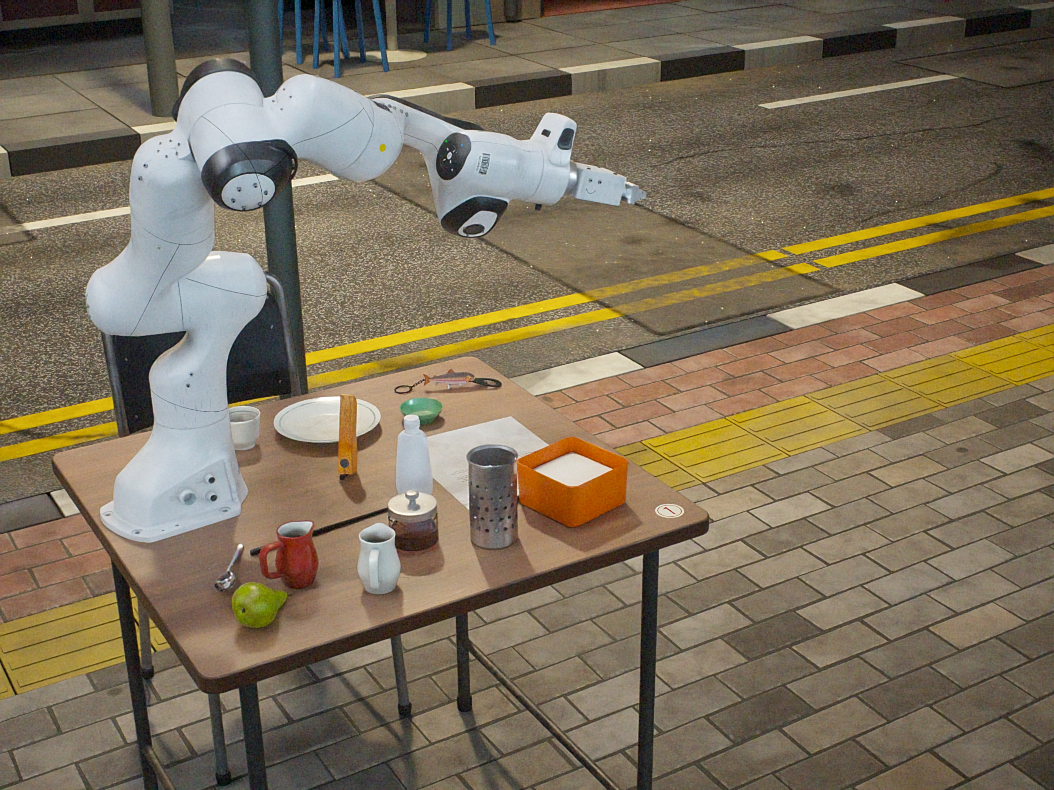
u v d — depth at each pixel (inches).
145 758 103.42
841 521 145.76
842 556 139.61
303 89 73.29
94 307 81.22
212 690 72.15
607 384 177.15
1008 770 110.54
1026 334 190.40
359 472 91.84
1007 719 116.42
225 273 82.55
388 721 116.96
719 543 142.06
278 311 117.83
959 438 162.67
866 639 126.80
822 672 122.40
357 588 79.29
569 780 110.05
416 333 192.76
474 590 78.98
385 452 94.37
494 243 226.48
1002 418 167.34
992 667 122.74
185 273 79.20
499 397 102.07
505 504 81.88
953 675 121.76
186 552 82.99
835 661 123.92
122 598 97.98
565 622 129.64
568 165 82.75
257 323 117.53
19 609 132.55
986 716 116.66
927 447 160.61
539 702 119.05
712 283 208.94
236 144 71.54
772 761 111.80
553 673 122.57
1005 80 328.89
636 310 199.41
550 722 104.96
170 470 84.79
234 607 74.96
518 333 192.39
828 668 123.02
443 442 95.55
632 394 174.34
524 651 125.59
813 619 129.75
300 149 74.23
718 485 153.12
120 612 98.48
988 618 129.49
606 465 88.24
